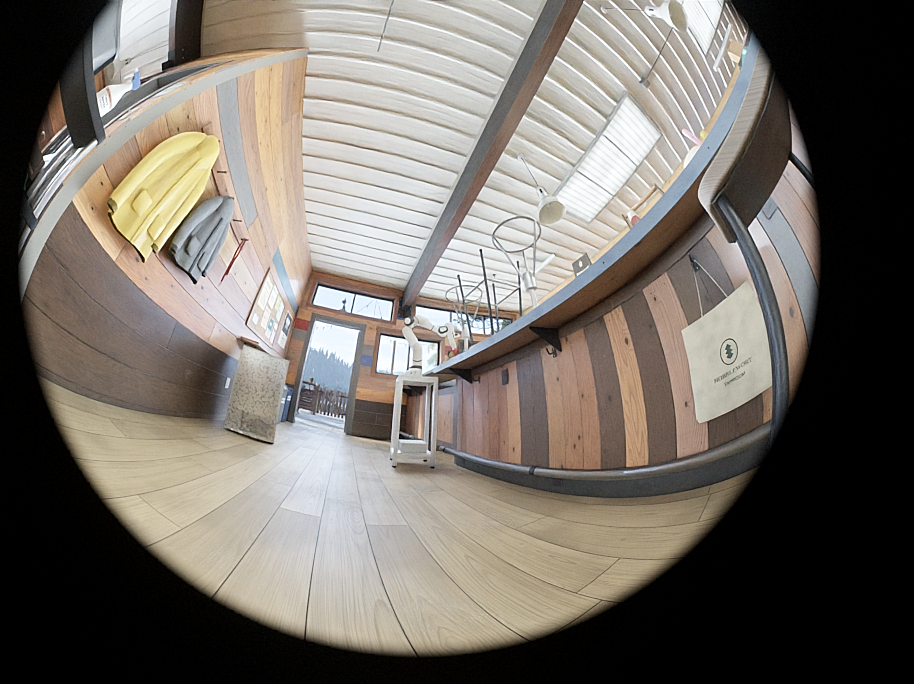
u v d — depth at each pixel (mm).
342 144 2558
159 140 545
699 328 350
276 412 1479
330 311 4397
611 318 817
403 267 4540
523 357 1374
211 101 813
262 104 1380
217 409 1301
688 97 1055
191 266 965
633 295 723
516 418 1205
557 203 1869
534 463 877
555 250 3775
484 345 1436
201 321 1221
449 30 1495
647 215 526
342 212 3479
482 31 1471
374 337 4368
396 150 2644
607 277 750
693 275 439
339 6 1256
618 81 1427
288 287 3386
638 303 688
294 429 2347
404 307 4825
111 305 368
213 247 1200
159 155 527
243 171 1496
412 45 1641
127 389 355
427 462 1716
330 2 1202
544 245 3693
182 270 966
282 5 1105
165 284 816
